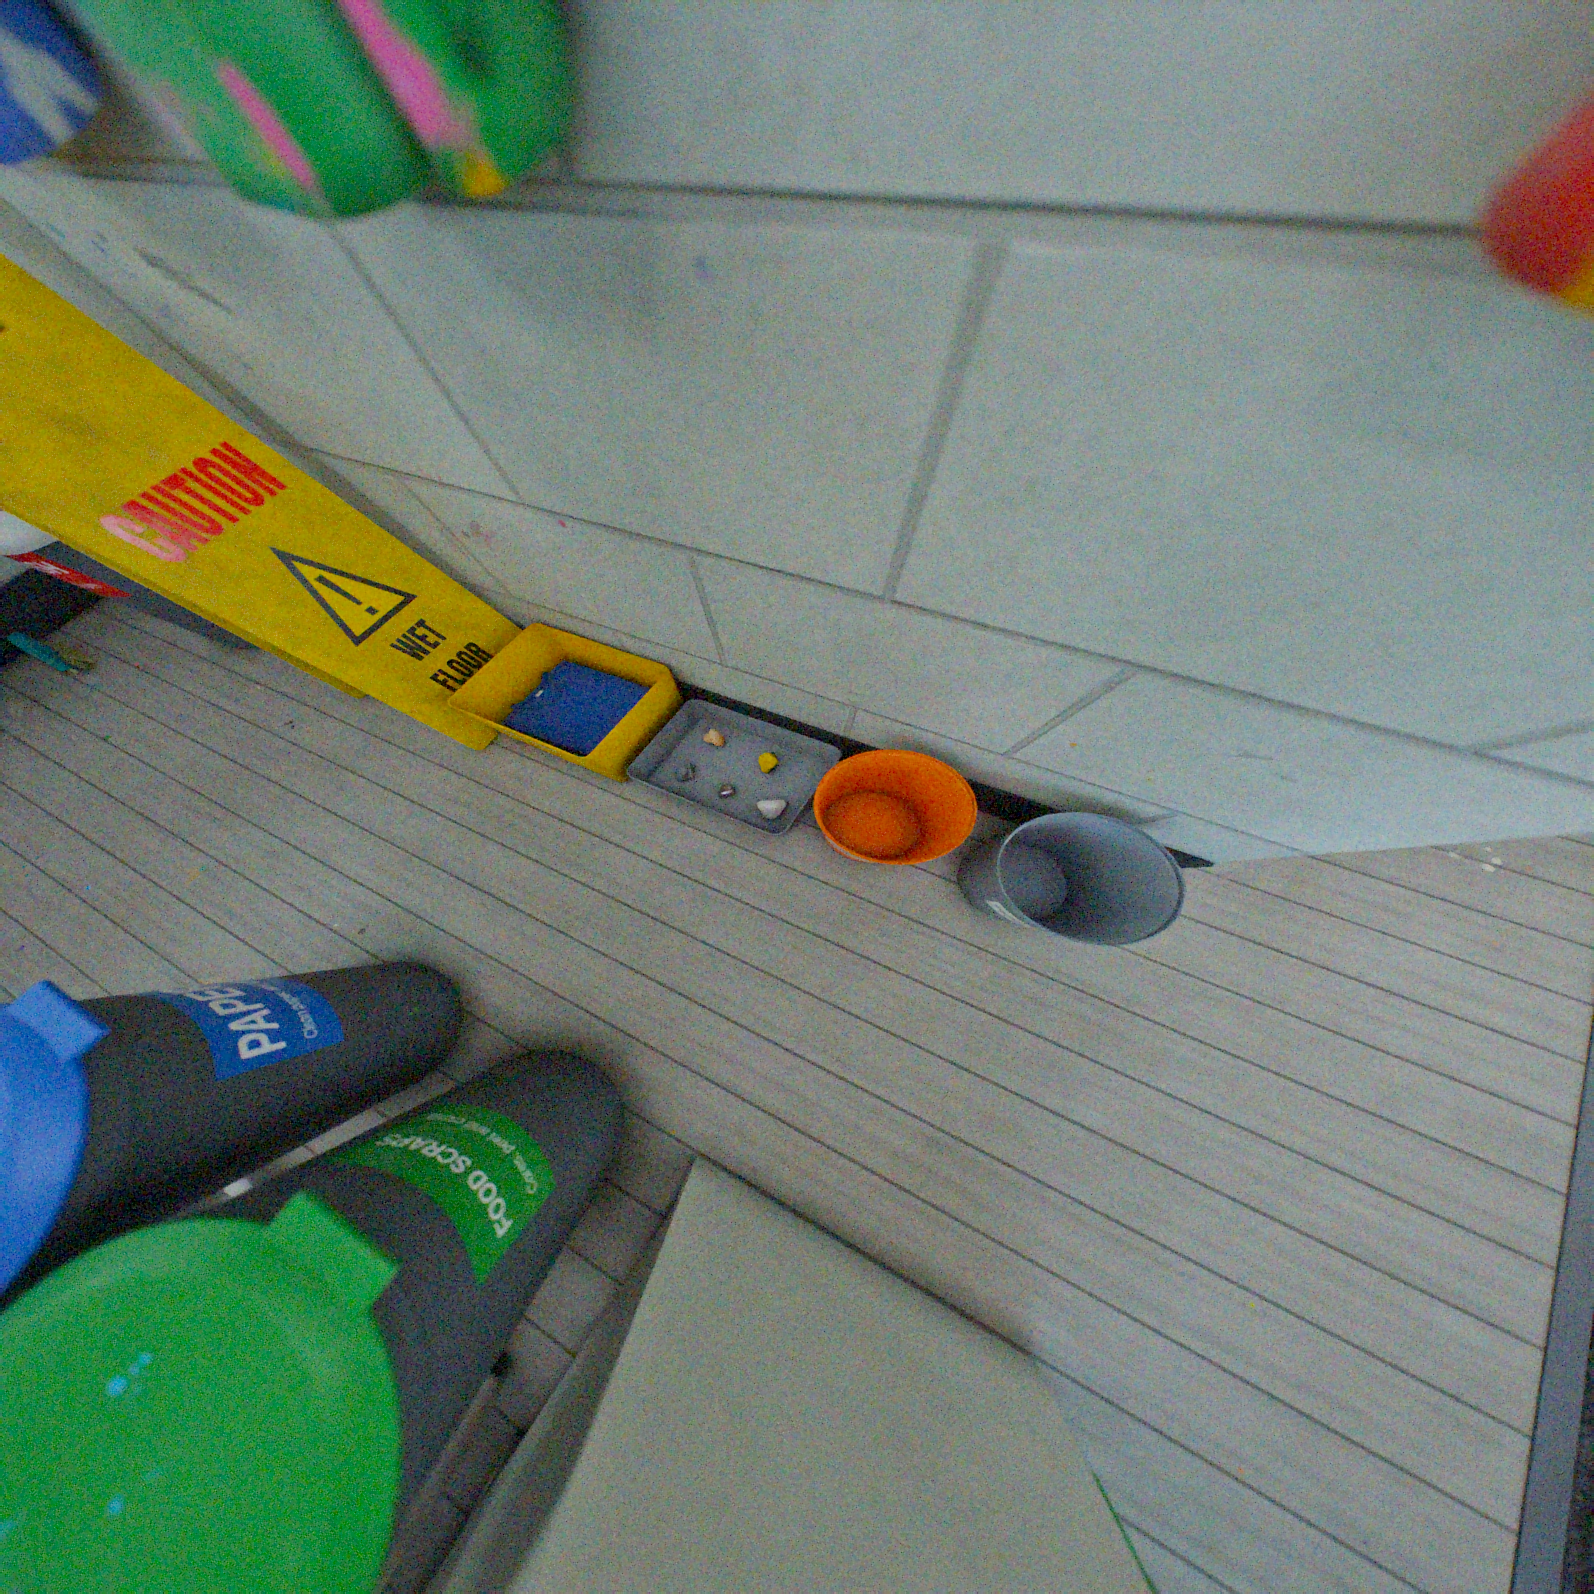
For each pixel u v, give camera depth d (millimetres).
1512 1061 512
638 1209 530
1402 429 155
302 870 733
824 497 276
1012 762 499
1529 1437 412
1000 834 658
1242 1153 502
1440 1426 418
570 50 151
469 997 636
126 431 390
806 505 287
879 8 122
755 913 646
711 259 189
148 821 795
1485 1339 436
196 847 767
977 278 162
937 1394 378
